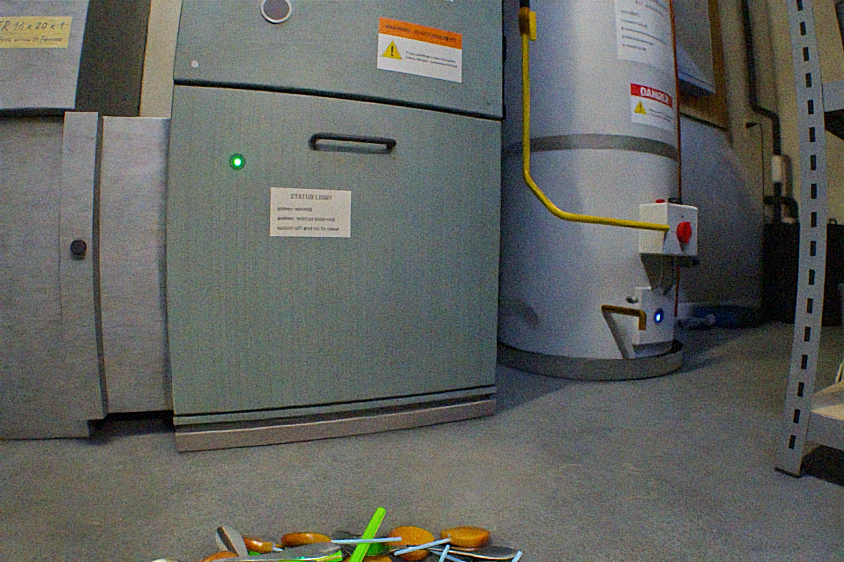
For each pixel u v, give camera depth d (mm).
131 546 391
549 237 1145
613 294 1097
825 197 508
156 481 529
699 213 2048
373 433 752
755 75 2171
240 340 653
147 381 665
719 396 925
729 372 1121
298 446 683
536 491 563
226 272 638
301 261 684
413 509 519
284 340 681
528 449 696
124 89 858
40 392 590
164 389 677
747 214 2246
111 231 628
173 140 591
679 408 863
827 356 1254
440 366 796
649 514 493
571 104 1092
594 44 1060
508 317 1274
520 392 995
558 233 1130
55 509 424
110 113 766
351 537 424
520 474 612
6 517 385
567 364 1100
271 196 657
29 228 572
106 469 539
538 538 459
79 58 554
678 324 1911
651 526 467
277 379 680
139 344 657
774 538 412
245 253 648
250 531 450
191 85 610
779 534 418
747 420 772
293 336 686
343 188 703
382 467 628
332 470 611
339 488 562
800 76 521
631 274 1096
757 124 2267
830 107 491
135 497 483
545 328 1163
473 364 823
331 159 691
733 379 1053
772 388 960
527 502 536
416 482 587
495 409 884
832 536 394
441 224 778
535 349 1184
